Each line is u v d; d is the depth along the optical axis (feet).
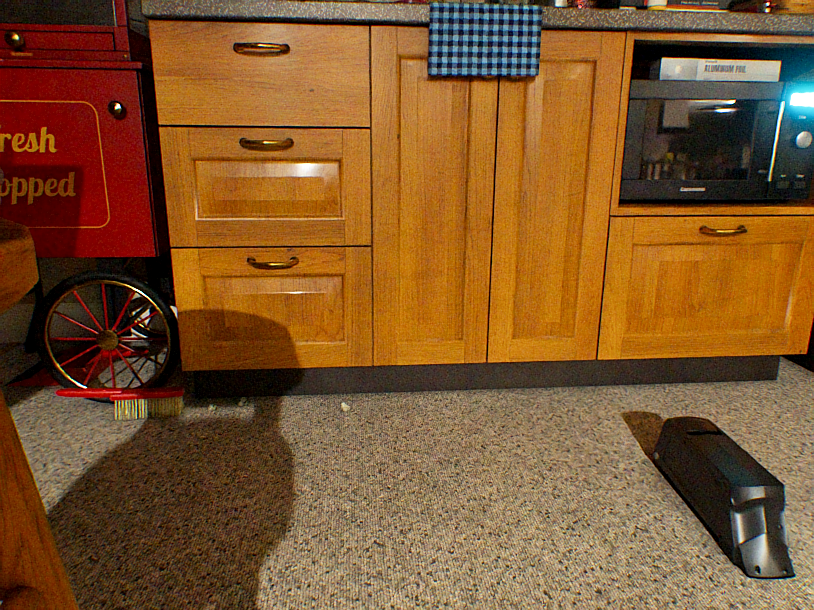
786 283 5.107
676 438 3.825
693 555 3.264
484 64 4.291
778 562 3.121
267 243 4.584
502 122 4.516
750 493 3.176
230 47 4.205
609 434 4.594
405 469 4.086
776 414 4.953
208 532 3.420
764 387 5.492
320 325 4.798
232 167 4.434
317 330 4.816
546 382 5.435
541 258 4.827
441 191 4.611
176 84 4.234
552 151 4.612
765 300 5.113
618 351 5.102
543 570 3.142
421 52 4.334
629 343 5.093
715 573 3.130
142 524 3.486
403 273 4.771
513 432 4.613
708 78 4.892
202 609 2.864
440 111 4.456
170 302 6.565
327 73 4.310
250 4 4.071
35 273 0.873
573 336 5.041
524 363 5.366
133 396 4.758
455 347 4.952
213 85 4.259
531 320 4.957
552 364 5.395
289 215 4.568
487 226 4.712
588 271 4.889
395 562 3.192
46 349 4.856
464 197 4.662
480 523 3.520
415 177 4.568
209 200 4.473
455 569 3.143
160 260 6.133
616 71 4.499
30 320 6.443
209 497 3.751
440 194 4.616
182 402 4.950
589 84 4.529
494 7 4.212
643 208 4.799
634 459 4.238
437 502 3.720
